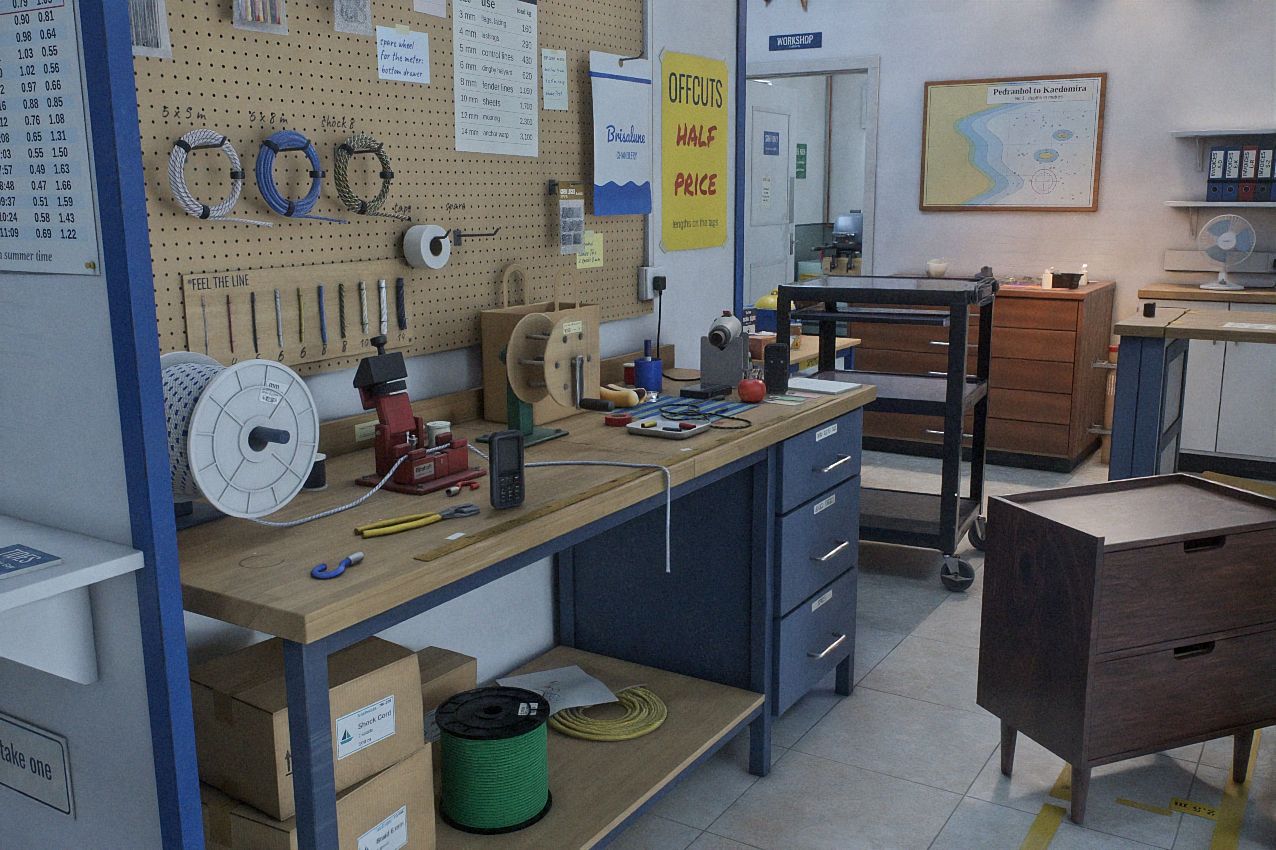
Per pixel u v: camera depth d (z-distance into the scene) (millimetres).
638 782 2371
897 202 6758
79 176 1434
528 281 2825
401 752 1966
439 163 2515
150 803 1599
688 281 3533
